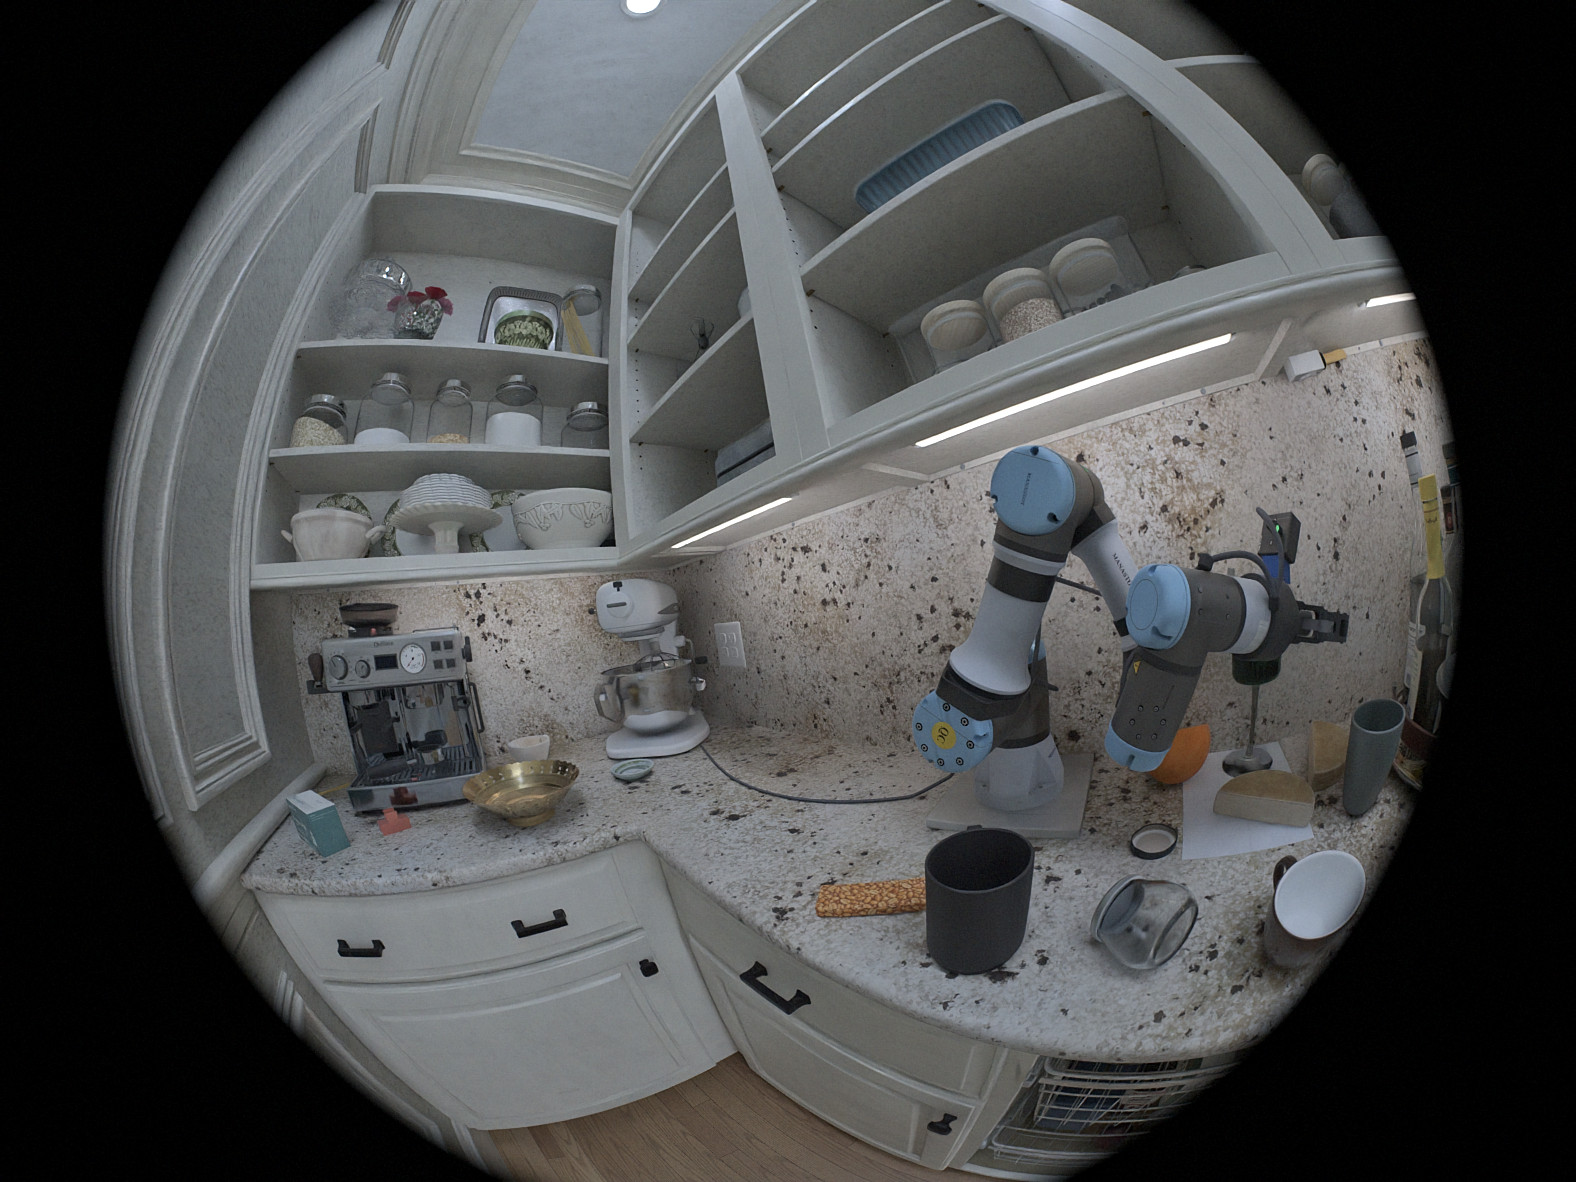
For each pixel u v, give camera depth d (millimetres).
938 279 528
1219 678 327
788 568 947
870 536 776
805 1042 302
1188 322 170
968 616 633
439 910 305
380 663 523
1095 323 239
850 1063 231
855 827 486
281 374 375
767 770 745
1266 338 181
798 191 590
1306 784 119
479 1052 187
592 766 829
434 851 376
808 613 906
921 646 700
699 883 399
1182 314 178
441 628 793
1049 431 498
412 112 369
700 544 1027
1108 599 336
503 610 989
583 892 468
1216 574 201
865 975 221
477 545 955
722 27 566
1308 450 208
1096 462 467
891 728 749
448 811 520
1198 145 95
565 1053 292
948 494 652
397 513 635
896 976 212
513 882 408
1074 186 299
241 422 267
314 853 221
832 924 298
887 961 233
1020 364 291
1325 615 121
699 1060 434
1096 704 469
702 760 839
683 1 424
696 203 741
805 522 897
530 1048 258
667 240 843
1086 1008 105
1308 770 141
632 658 1227
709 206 758
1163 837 237
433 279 883
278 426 419
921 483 681
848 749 790
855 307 595
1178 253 302
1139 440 415
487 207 810
